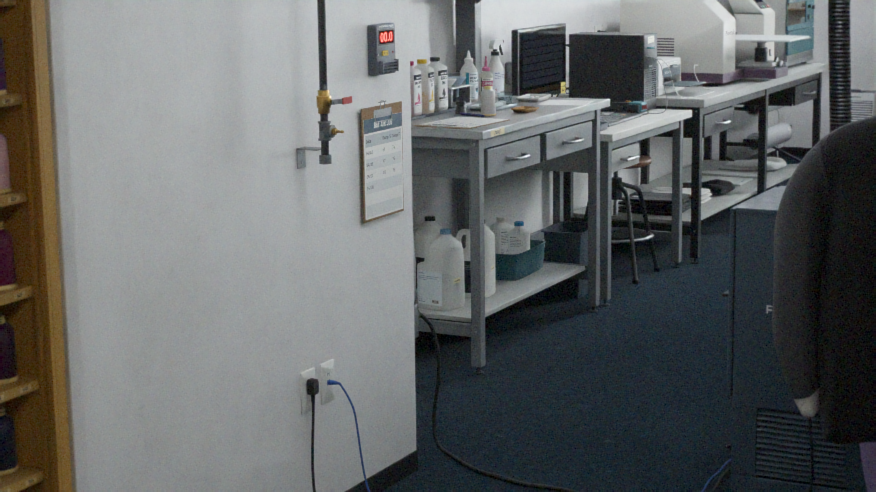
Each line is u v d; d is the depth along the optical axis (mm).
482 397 5834
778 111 11209
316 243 4453
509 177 7809
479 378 6080
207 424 4067
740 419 4636
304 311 4425
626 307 7179
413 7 6864
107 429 3725
